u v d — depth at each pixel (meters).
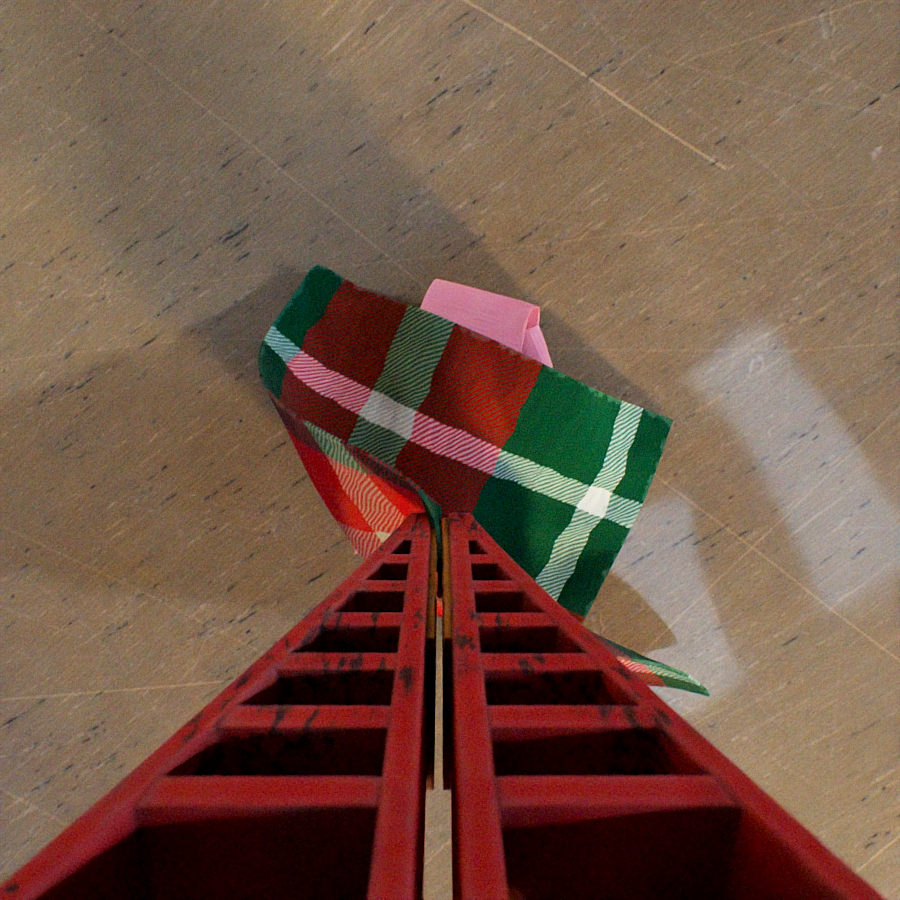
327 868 0.058
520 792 0.058
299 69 0.233
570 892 0.059
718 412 0.227
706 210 0.223
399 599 0.099
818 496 0.226
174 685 0.253
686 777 0.060
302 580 0.245
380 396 0.219
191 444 0.246
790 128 0.219
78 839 0.052
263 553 0.246
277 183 0.236
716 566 0.231
